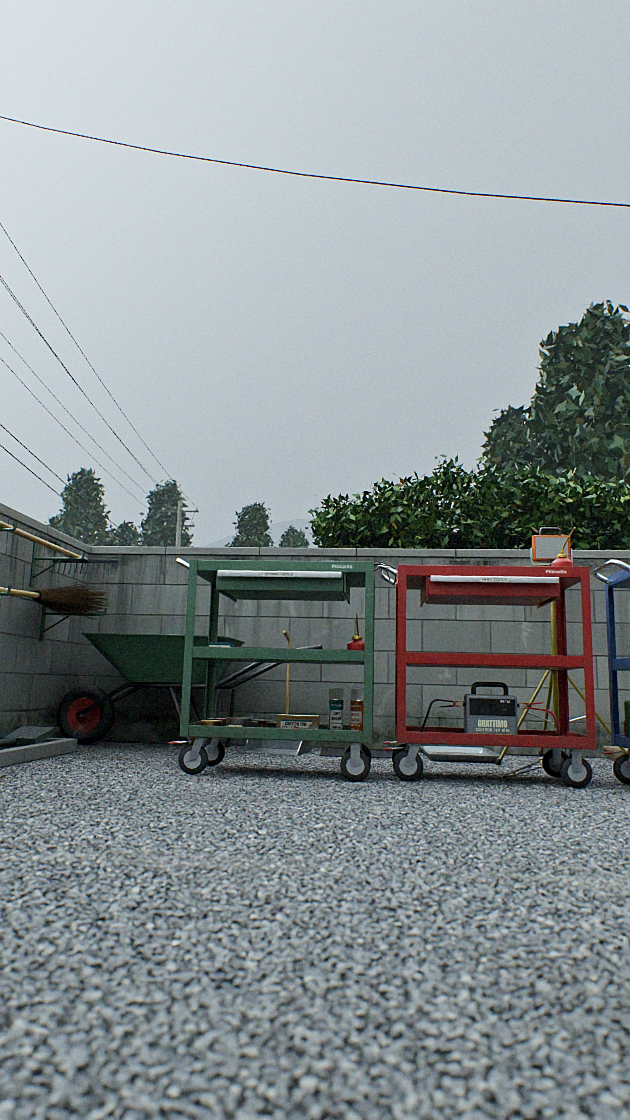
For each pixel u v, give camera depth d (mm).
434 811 2154
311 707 4256
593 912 1227
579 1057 739
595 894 1321
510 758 3919
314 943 1034
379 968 943
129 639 3791
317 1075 683
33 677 3837
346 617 4326
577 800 2468
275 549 4432
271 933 1070
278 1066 705
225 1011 812
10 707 3601
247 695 4304
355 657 2814
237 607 4401
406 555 4347
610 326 20298
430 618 4277
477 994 872
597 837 1833
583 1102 655
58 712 4026
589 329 20717
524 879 1416
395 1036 770
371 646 2812
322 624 4333
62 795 2279
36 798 2191
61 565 4158
